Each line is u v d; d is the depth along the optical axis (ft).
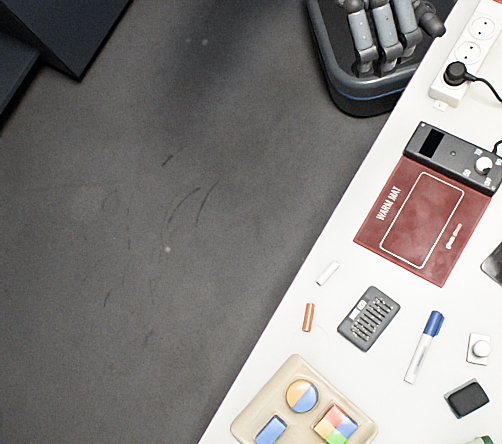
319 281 3.419
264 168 6.527
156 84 6.991
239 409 3.397
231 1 7.041
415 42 1.897
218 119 6.751
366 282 3.417
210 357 6.198
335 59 5.759
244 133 6.657
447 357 3.252
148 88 6.999
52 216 6.876
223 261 6.390
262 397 3.328
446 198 3.418
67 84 7.214
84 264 6.677
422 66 3.627
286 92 6.668
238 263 6.355
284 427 3.202
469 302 3.292
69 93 7.182
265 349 3.441
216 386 6.123
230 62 6.875
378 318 3.301
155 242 6.577
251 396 3.400
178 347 6.282
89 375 6.395
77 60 6.632
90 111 7.076
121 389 6.299
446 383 3.226
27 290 6.737
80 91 7.160
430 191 3.443
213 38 6.981
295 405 3.213
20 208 6.974
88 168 6.921
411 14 1.858
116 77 7.109
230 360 6.153
